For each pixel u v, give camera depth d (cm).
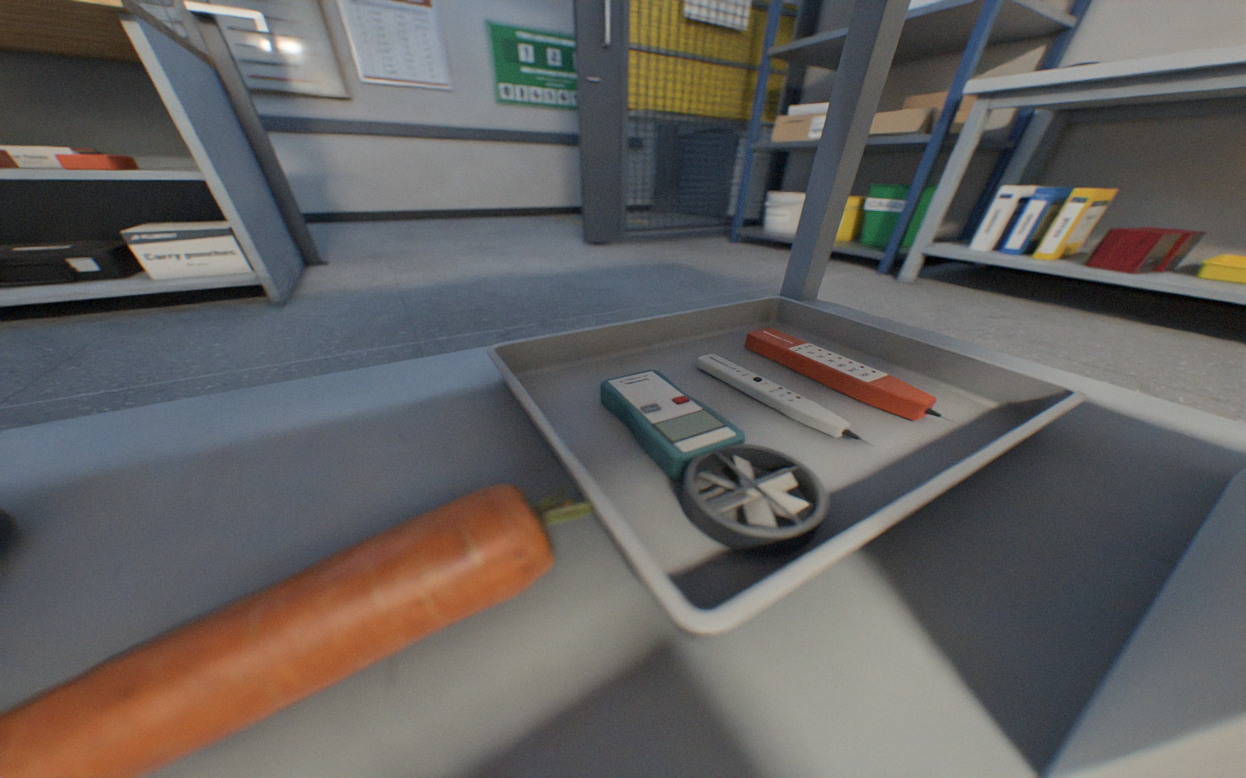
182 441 29.3
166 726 12.3
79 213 133.4
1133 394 38.4
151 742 12.1
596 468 27.2
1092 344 104.7
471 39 277.4
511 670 16.4
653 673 16.4
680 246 228.4
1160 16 133.6
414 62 269.0
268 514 23.4
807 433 31.3
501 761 13.9
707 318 48.6
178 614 18.2
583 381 38.3
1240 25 122.6
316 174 274.7
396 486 25.6
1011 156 172.2
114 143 129.5
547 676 16.2
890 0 43.7
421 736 14.4
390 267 168.8
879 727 14.9
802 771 13.8
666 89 199.9
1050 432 32.4
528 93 308.6
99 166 97.3
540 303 127.8
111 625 17.7
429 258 186.6
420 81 275.4
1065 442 31.2
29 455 27.7
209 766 13.6
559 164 347.2
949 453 29.4
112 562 20.4
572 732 14.6
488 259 186.9
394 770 13.6
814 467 27.7
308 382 37.6
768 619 18.4
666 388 32.7
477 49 281.7
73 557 20.7
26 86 116.6
